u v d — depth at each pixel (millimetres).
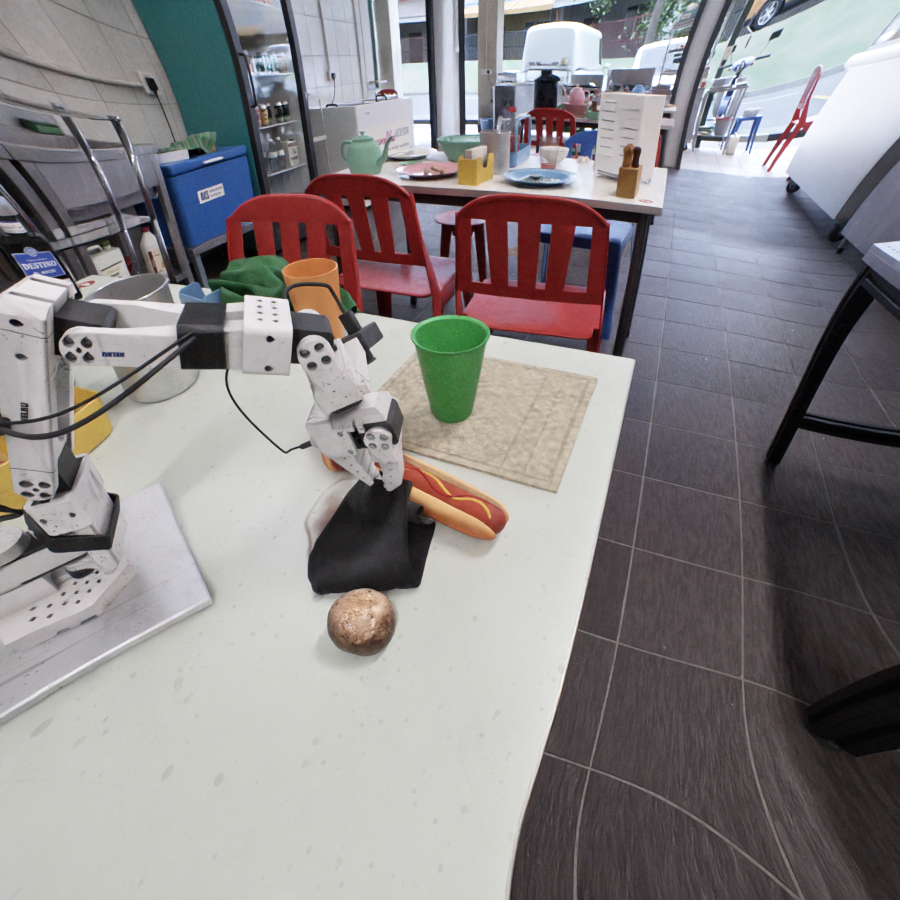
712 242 3326
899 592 1151
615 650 1077
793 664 1011
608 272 2047
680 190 4665
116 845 262
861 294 1121
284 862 247
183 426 563
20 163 1799
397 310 2533
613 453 501
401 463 405
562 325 1402
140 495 460
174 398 610
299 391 613
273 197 1183
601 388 595
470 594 377
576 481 471
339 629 327
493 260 1228
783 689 972
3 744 305
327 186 1406
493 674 328
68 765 290
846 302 1146
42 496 296
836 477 1461
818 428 1363
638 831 801
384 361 665
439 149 6496
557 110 3199
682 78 5108
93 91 2476
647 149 1426
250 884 244
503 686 321
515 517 437
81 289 963
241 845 253
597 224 1077
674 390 1873
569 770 880
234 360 287
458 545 415
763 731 913
